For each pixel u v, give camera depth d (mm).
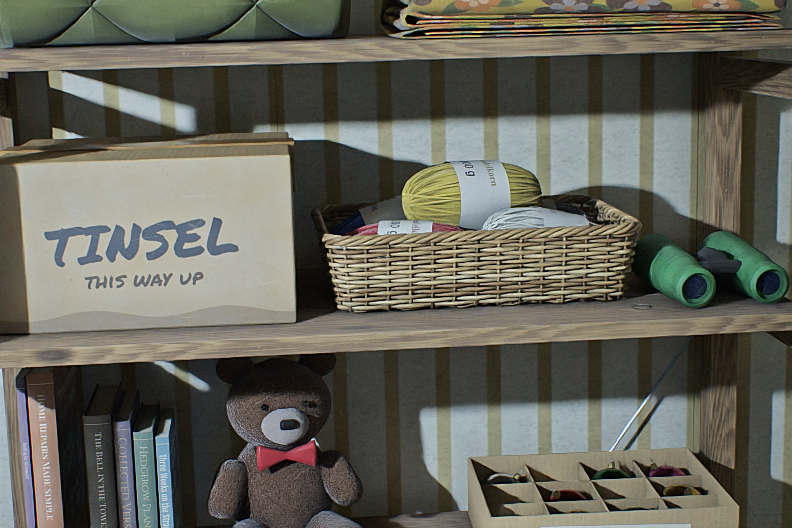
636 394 1784
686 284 1412
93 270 1371
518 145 1711
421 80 1685
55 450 1503
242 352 1340
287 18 1382
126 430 1503
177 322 1387
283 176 1369
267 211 1374
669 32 1372
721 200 1684
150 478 1515
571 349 1765
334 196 1700
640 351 1774
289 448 1585
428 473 1776
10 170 1346
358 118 1686
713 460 1745
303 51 1294
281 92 1671
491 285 1434
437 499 1784
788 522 1837
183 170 1360
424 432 1766
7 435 1652
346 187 1700
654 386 1761
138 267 1374
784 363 1796
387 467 1770
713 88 1668
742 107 1667
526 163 1716
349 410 1751
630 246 1447
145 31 1374
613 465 1723
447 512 1759
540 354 1762
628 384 1781
